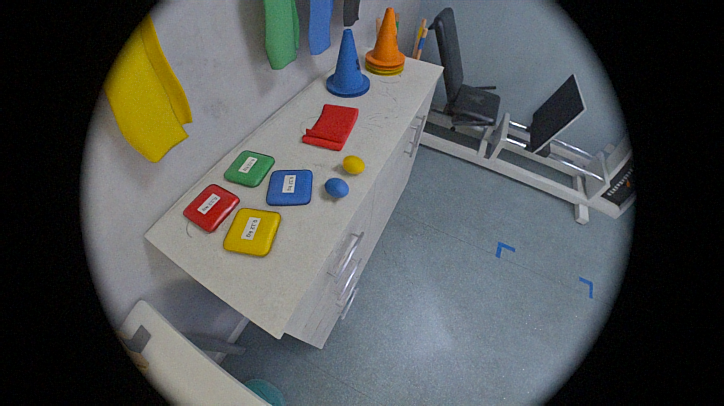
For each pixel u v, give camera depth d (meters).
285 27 0.592
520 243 1.535
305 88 0.913
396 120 0.808
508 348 1.170
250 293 0.475
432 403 1.034
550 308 1.285
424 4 1.743
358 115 0.819
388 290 1.354
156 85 0.379
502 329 1.229
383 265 1.438
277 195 0.592
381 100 0.875
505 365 1.122
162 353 0.504
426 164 1.929
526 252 1.497
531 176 1.726
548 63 1.612
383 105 0.857
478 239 1.550
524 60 1.690
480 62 1.868
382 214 1.169
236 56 0.605
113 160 0.425
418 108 0.853
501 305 1.305
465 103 1.657
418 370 1.122
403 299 1.327
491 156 1.774
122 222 0.487
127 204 0.487
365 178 0.657
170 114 0.427
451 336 1.214
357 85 0.882
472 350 1.172
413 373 1.114
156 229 0.549
